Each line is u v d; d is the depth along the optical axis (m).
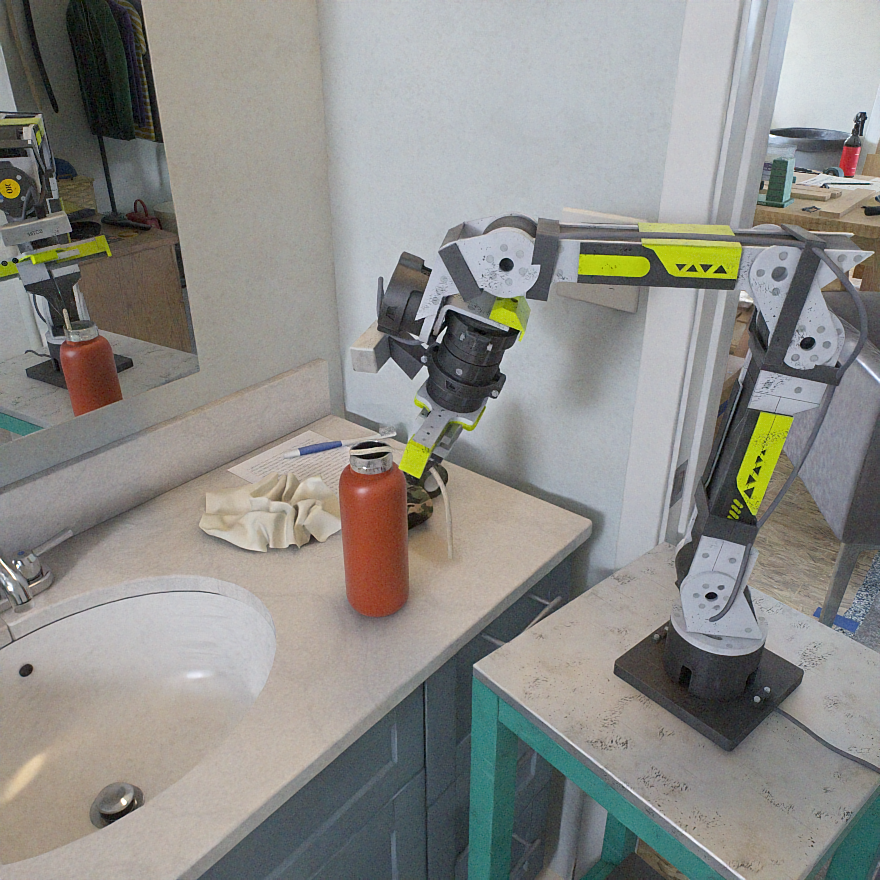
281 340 1.279
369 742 0.857
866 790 0.737
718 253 0.615
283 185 1.188
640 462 1.057
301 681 0.843
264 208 1.174
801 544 2.503
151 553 1.041
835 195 2.856
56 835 0.880
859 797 0.730
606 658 0.886
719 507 0.723
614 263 0.633
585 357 1.067
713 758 0.769
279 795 0.732
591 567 1.202
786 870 0.669
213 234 1.121
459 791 1.076
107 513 1.104
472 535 1.072
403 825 0.977
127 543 1.060
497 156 1.038
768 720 0.809
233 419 1.224
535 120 0.984
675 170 0.882
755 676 0.823
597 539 1.174
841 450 1.991
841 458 1.990
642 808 0.734
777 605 0.962
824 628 0.926
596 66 0.909
